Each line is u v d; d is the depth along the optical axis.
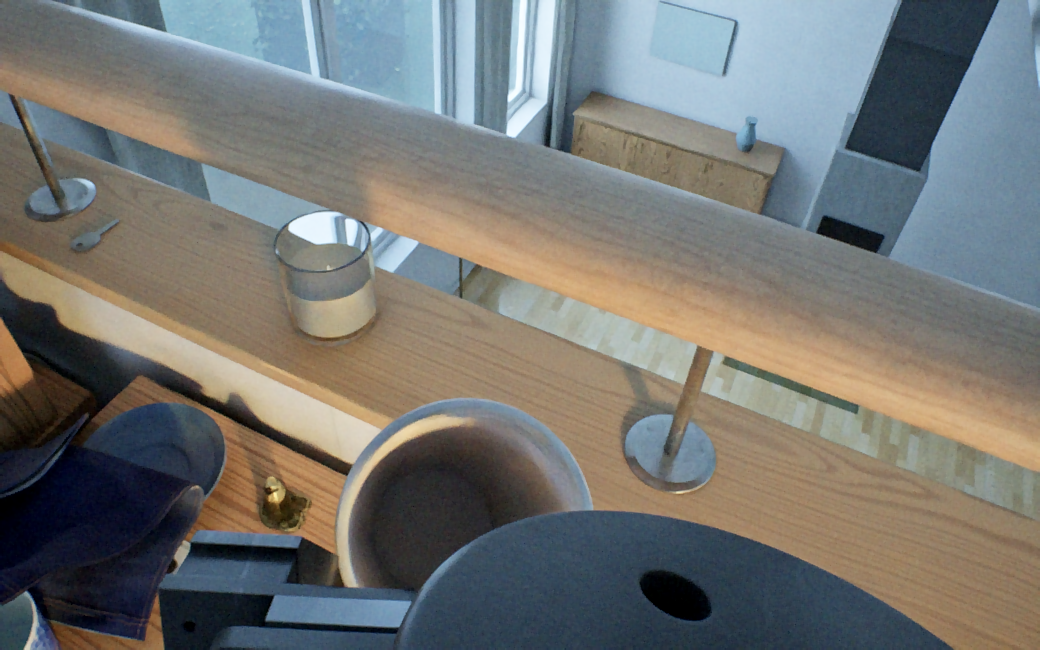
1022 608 0.527
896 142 4.586
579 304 5.908
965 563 0.551
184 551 0.626
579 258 0.451
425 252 5.200
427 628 0.055
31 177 0.813
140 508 0.631
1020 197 5.604
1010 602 0.530
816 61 5.663
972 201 5.798
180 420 0.733
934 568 0.547
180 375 0.786
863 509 0.580
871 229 4.986
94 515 0.638
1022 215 5.683
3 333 0.693
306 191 0.505
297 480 0.713
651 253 0.449
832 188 4.926
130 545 0.596
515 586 0.063
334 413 0.685
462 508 0.402
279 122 0.526
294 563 0.173
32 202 0.777
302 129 0.521
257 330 0.675
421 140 0.517
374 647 0.144
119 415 0.721
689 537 0.079
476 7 4.618
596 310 5.873
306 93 0.554
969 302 0.436
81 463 0.668
